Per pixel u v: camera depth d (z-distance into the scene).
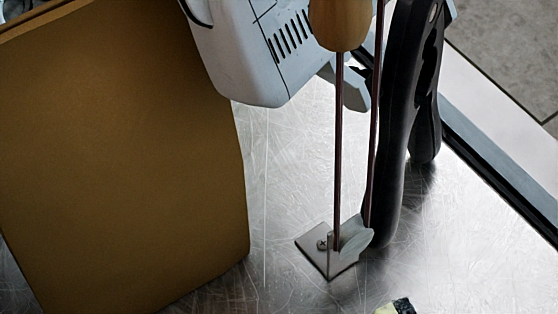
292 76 0.442
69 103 0.442
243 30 0.418
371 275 0.597
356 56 1.289
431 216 0.620
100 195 0.474
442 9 0.495
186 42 0.462
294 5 0.435
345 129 0.662
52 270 0.492
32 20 0.420
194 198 0.518
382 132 0.533
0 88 0.424
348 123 0.665
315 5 0.388
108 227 0.491
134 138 0.465
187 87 0.471
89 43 0.438
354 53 1.289
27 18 0.426
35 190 0.450
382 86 0.502
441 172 0.639
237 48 0.421
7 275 0.603
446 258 0.602
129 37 0.445
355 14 0.386
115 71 0.447
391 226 0.583
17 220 0.457
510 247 0.605
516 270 0.595
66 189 0.460
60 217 0.470
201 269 0.574
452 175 0.638
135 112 0.460
